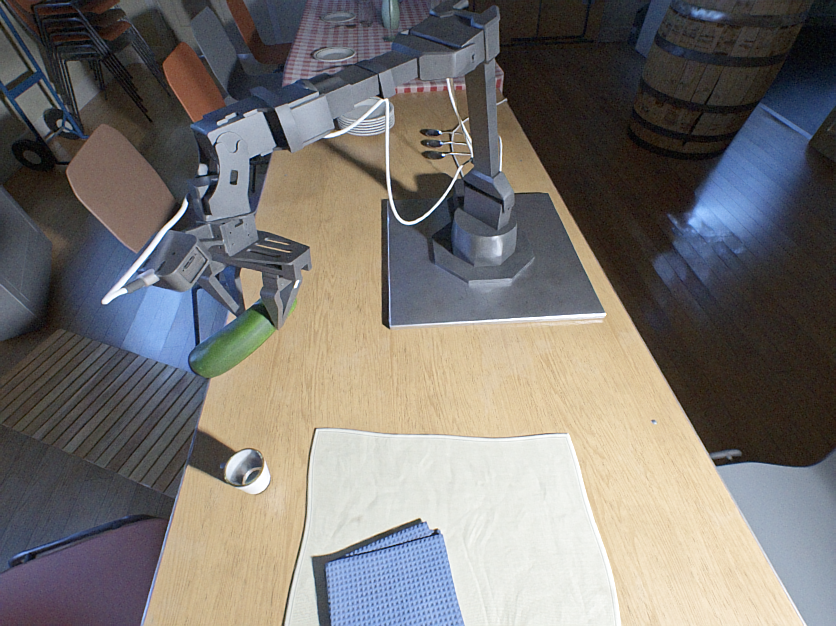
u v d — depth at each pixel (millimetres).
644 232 2063
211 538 524
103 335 1664
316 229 941
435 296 782
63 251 2012
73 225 2150
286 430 620
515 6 3626
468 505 545
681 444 599
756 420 1393
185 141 2746
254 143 387
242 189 394
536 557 505
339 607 466
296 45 1746
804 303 1739
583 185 2348
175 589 489
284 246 439
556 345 718
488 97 588
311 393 661
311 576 495
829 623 687
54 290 1836
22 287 1624
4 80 2502
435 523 531
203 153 404
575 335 732
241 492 561
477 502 548
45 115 2772
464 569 498
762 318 1687
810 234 2039
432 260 849
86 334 1669
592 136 2733
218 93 1885
